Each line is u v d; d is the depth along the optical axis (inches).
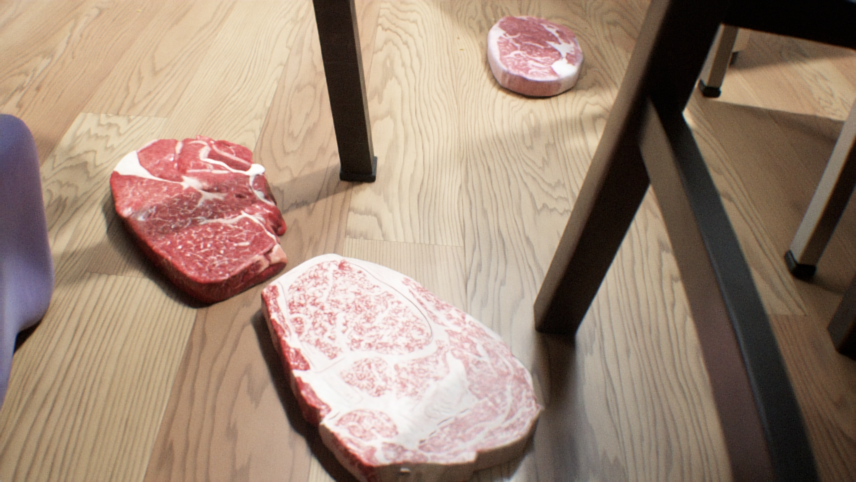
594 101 32.85
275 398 18.86
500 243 24.44
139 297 21.46
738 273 10.97
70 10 38.29
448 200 26.20
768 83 36.12
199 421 18.08
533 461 17.64
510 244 24.43
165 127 29.07
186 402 18.53
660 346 20.94
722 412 9.89
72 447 17.05
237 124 29.51
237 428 18.01
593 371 20.10
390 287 21.23
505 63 33.08
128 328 20.44
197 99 30.97
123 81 31.99
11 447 16.81
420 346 19.45
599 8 42.35
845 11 13.98
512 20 37.24
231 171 25.47
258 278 22.12
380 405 17.82
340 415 17.51
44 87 31.31
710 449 17.92
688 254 12.24
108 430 17.59
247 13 38.53
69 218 24.18
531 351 20.64
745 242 25.13
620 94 16.84
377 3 40.49
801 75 37.46
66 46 34.68
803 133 32.06
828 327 21.48
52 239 23.26
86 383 18.72
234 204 23.90
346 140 25.54
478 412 17.79
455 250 24.04
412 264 23.38
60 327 20.23
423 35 37.36
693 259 11.97
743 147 30.54
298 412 18.55
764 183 28.34
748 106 33.75
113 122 29.20
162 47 34.87
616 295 22.66
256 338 20.50
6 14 37.80
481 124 30.55
